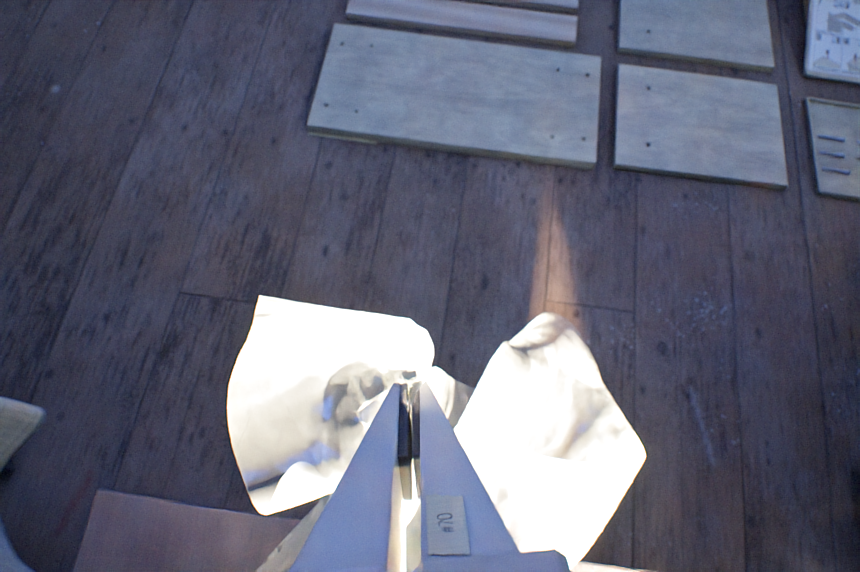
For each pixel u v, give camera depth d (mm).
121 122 1454
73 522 1103
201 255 1322
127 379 1211
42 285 1284
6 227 1336
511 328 1276
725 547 1118
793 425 1211
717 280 1333
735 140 1461
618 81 1523
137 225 1347
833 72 1563
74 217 1350
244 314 1272
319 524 116
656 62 1576
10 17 1579
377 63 1516
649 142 1451
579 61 1537
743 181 1422
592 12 1639
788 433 1204
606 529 1125
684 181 1433
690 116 1485
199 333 1252
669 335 1280
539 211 1391
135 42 1554
